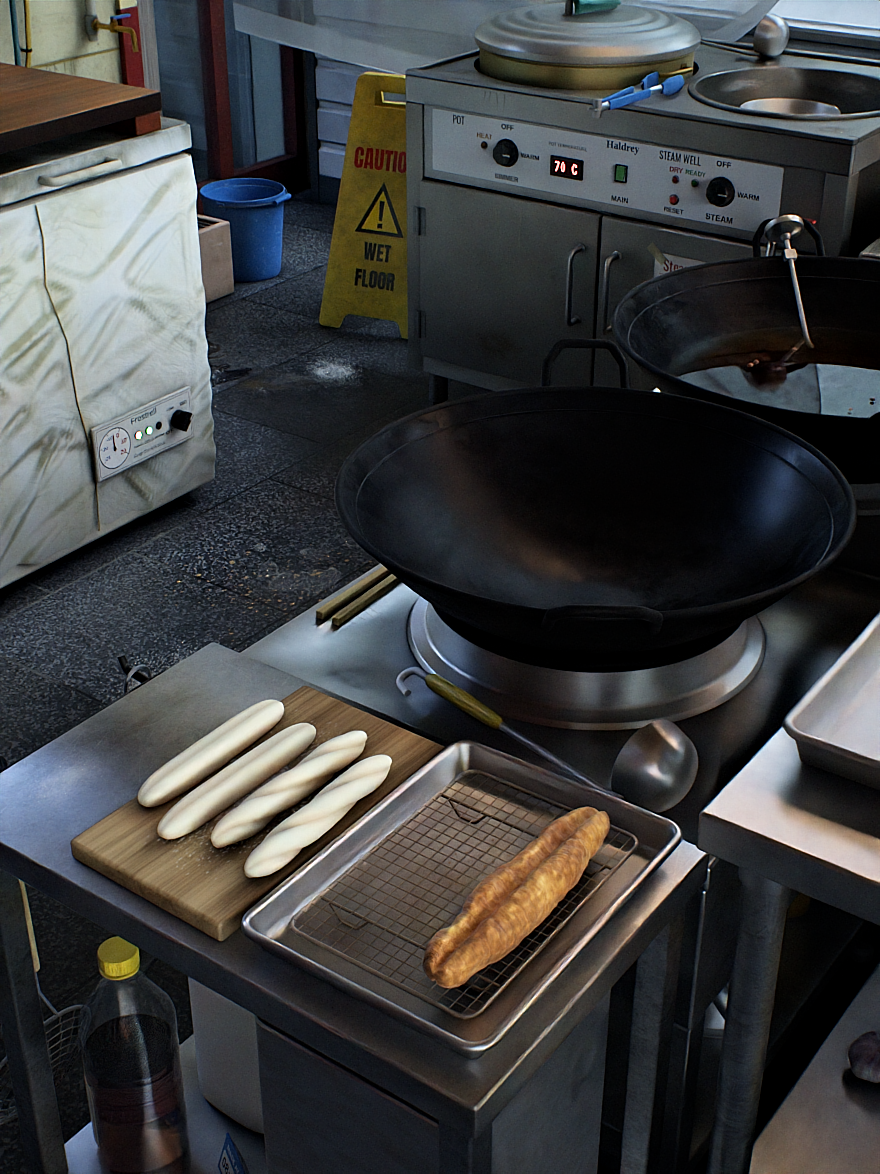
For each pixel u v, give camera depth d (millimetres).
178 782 1372
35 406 2792
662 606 1753
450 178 3316
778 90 3308
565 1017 1188
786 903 1277
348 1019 1178
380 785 1393
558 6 3362
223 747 1412
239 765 1386
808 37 3949
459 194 3294
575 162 3115
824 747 1242
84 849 1320
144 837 1331
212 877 1287
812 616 1809
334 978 1174
